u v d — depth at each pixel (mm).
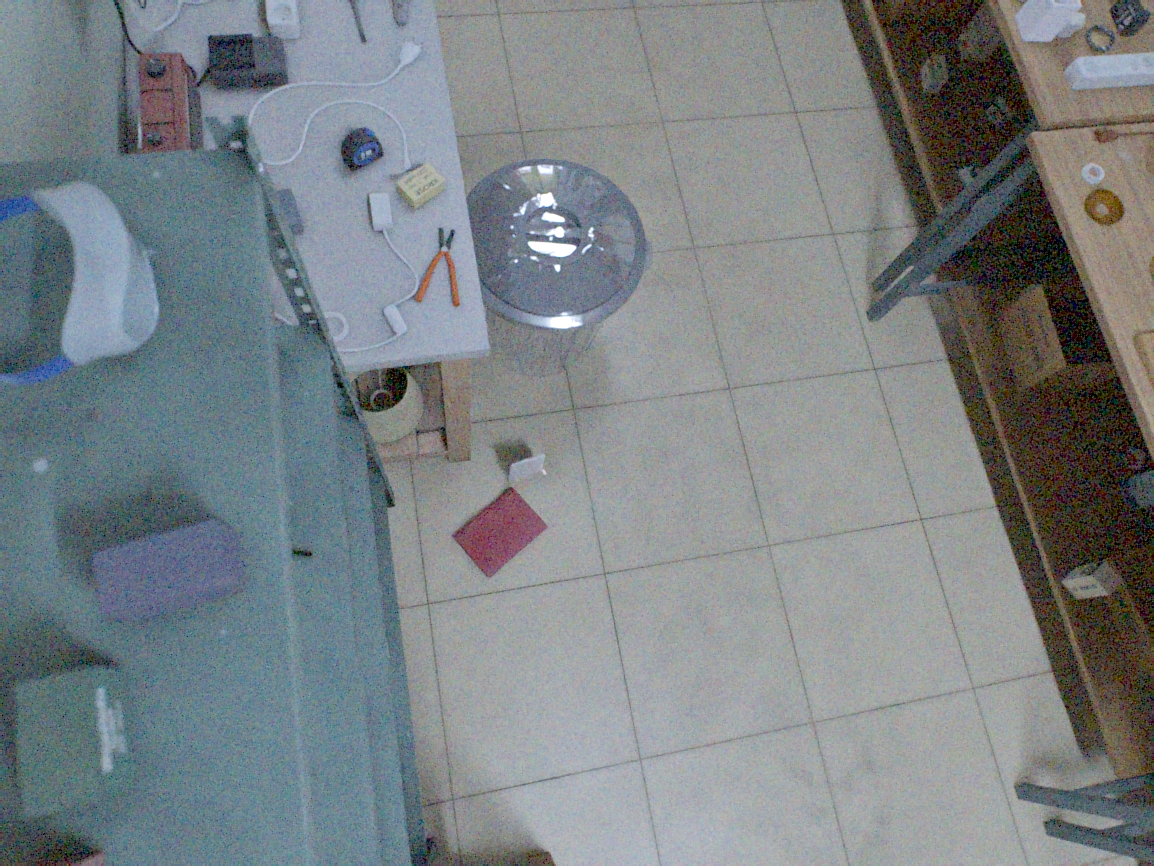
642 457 2320
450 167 1554
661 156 2651
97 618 635
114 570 591
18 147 1066
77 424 679
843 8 2955
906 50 2663
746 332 2488
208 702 626
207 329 719
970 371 2546
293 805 612
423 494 2207
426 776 1992
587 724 2077
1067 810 2163
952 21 2730
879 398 2476
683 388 2403
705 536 2271
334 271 1456
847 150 2755
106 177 752
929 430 2463
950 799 2133
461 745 2024
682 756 2082
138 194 751
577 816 2007
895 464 2414
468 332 1453
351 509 1477
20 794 541
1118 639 2119
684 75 2767
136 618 622
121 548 597
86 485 665
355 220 1493
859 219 2673
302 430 1106
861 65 2881
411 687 2051
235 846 599
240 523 671
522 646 2116
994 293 2408
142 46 1551
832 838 2066
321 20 1622
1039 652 2289
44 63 1183
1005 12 1856
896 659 2231
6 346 692
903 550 2332
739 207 2628
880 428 2444
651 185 2611
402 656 1788
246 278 739
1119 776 2015
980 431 2485
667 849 2009
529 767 2028
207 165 769
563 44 2742
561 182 1962
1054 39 1849
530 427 2305
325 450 1102
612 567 2210
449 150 1566
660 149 2659
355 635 1035
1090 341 2338
